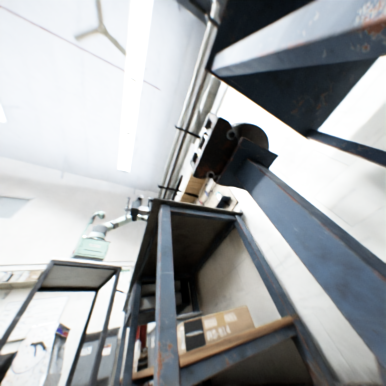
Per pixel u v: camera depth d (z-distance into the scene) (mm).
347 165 629
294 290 728
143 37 2669
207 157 568
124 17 3917
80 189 6003
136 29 2564
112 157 6280
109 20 3922
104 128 5543
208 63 420
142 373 726
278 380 717
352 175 608
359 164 594
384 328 202
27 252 3730
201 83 2142
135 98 3231
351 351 520
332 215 644
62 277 960
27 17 3687
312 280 666
